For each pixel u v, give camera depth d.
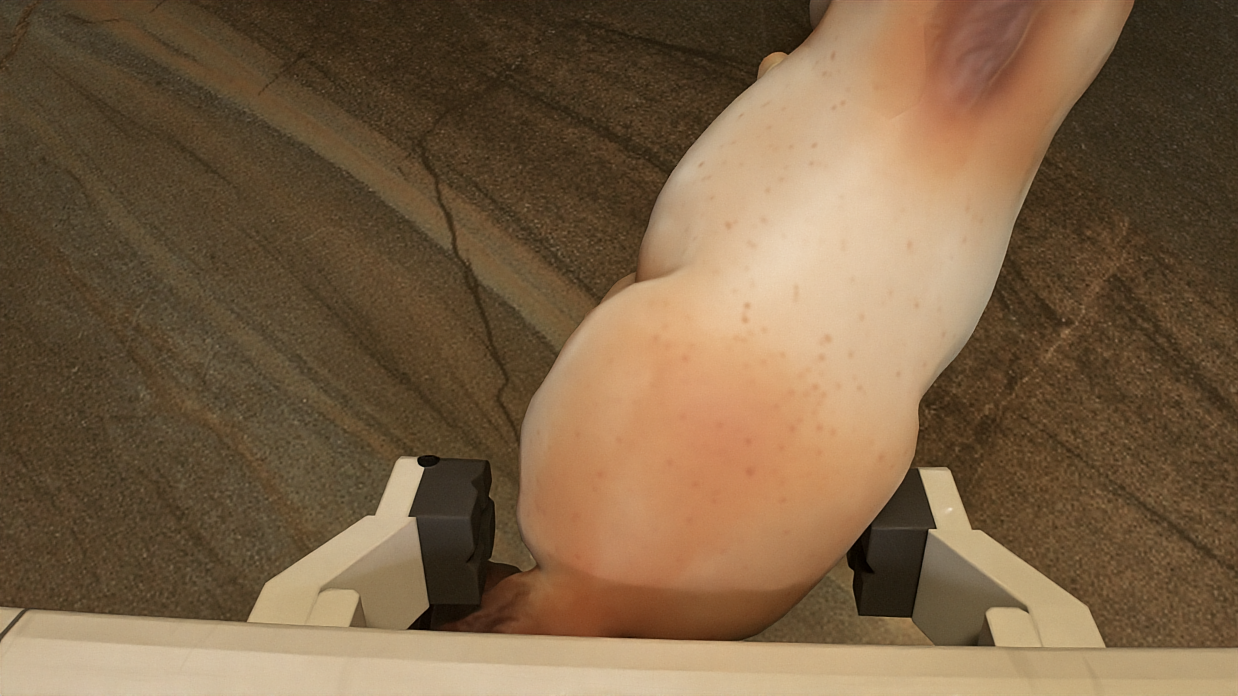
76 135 0.429
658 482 0.133
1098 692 0.110
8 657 0.117
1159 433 0.358
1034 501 0.348
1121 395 0.365
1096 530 0.343
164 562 0.346
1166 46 0.438
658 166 0.414
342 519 0.351
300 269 0.396
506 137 0.422
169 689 0.113
